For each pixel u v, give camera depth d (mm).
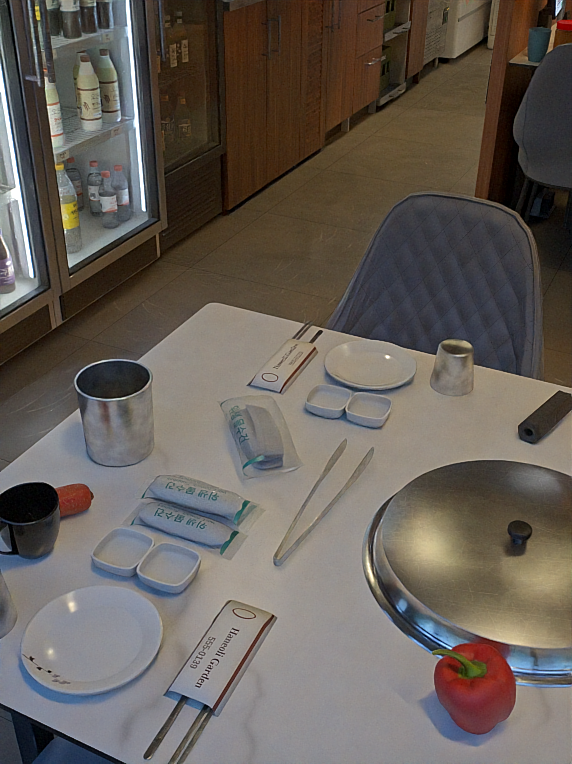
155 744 897
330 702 944
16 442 2557
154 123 3210
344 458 1303
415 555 1081
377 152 4792
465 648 927
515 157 4021
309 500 1216
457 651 925
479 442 1340
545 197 4028
